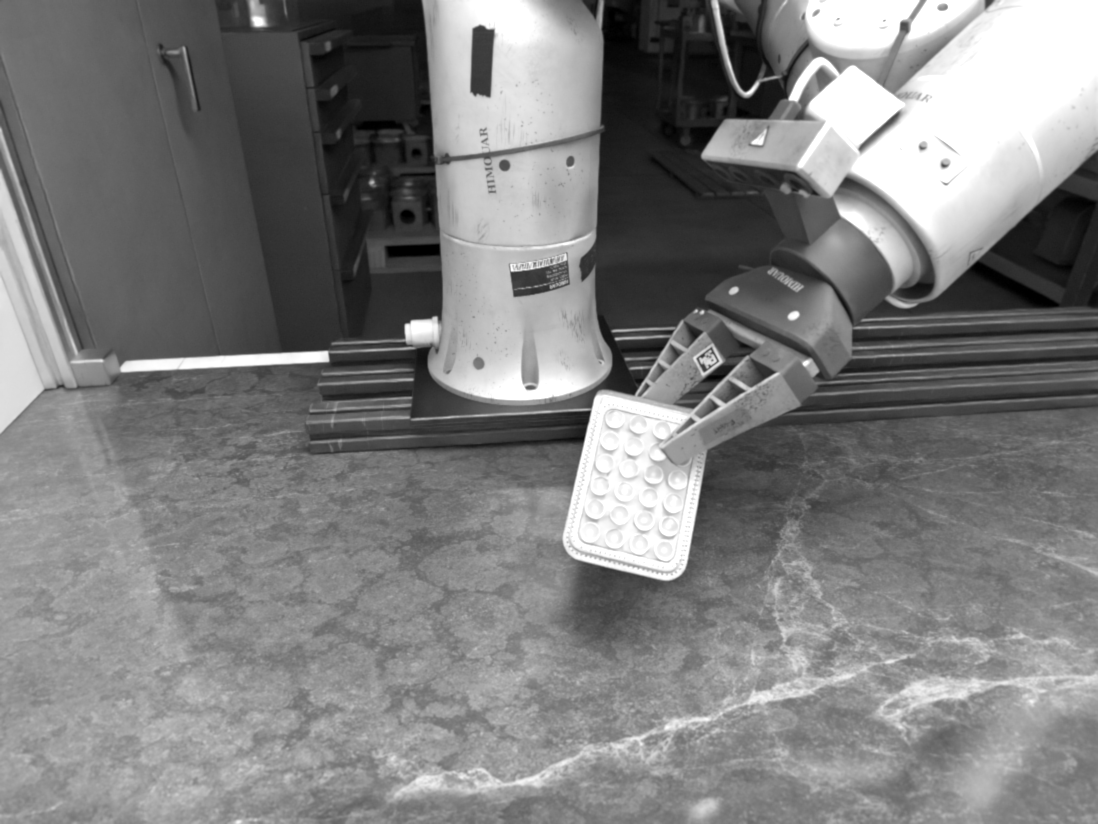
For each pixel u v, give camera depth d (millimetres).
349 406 572
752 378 378
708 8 513
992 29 365
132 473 543
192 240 1307
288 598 433
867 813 320
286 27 1807
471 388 568
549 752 346
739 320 408
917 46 402
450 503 514
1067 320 736
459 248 534
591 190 531
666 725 359
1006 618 421
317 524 493
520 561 463
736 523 497
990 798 325
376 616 421
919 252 367
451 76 474
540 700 372
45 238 867
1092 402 635
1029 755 343
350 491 526
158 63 1192
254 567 456
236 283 1563
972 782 332
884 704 370
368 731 355
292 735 353
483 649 401
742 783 333
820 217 369
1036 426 609
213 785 330
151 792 326
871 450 576
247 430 597
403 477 541
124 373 684
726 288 424
